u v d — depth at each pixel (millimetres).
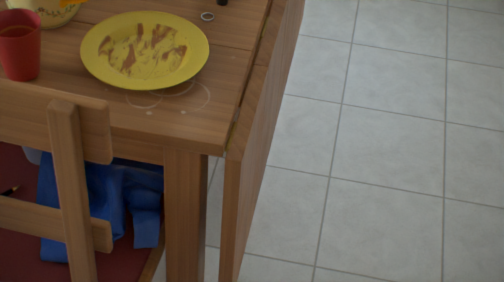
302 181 2130
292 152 2207
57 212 1116
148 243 1358
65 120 947
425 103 2391
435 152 2241
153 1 1377
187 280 1429
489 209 2097
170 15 1316
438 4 2779
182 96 1202
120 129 1150
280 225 2015
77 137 974
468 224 2055
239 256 1390
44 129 1000
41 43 1275
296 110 2335
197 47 1262
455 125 2328
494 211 2093
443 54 2573
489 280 1929
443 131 2306
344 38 2604
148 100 1191
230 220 1236
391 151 2233
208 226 1999
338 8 2726
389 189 2128
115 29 1285
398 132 2292
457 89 2448
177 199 1288
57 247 1316
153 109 1178
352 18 2688
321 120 2310
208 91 1214
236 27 1337
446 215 2073
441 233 2028
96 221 1109
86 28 1311
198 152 1150
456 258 1972
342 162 2191
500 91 2453
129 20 1303
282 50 1545
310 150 2217
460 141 2280
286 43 1618
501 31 2684
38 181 1399
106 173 1396
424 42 2614
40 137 1012
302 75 2453
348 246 1979
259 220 2023
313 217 2041
